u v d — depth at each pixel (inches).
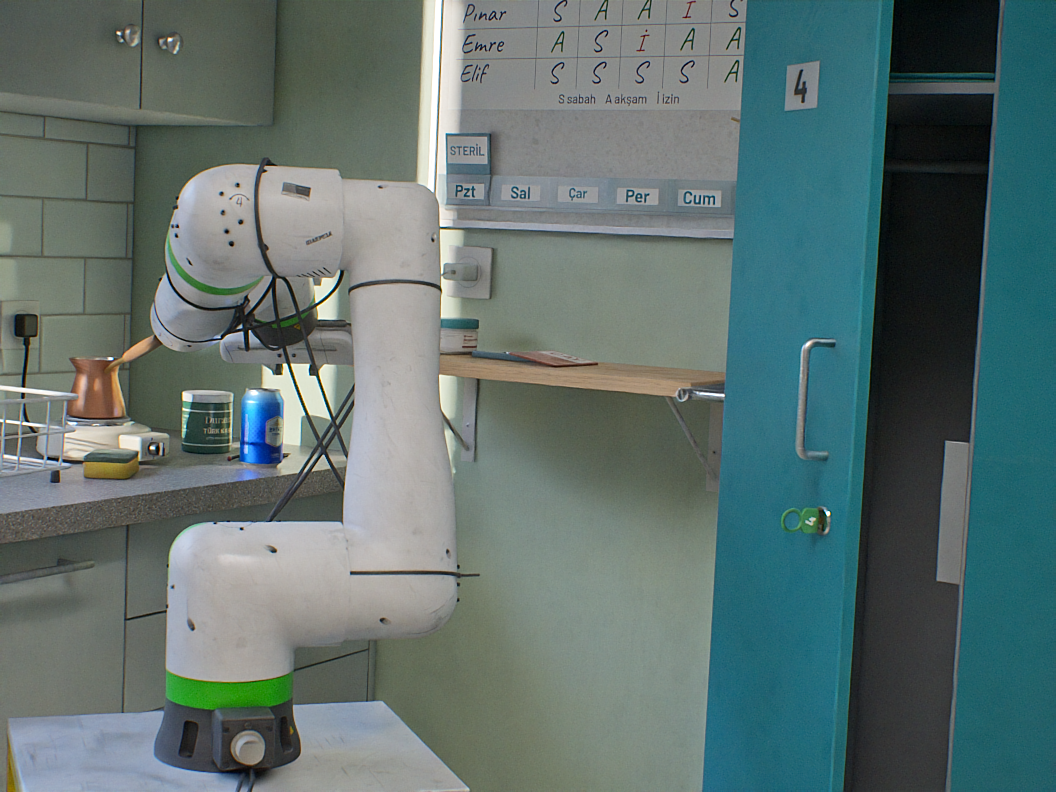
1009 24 74.65
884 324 98.27
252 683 73.02
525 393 111.21
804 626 75.11
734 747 80.94
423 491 75.67
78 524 91.72
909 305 97.48
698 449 102.23
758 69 79.53
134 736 77.23
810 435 74.82
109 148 124.53
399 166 115.21
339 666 114.76
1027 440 75.20
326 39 117.68
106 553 95.85
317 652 112.63
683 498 105.93
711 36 102.77
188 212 75.49
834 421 73.00
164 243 125.96
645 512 107.30
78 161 122.19
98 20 105.23
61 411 122.82
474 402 112.92
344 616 73.92
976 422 76.28
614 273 107.51
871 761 100.03
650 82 104.95
